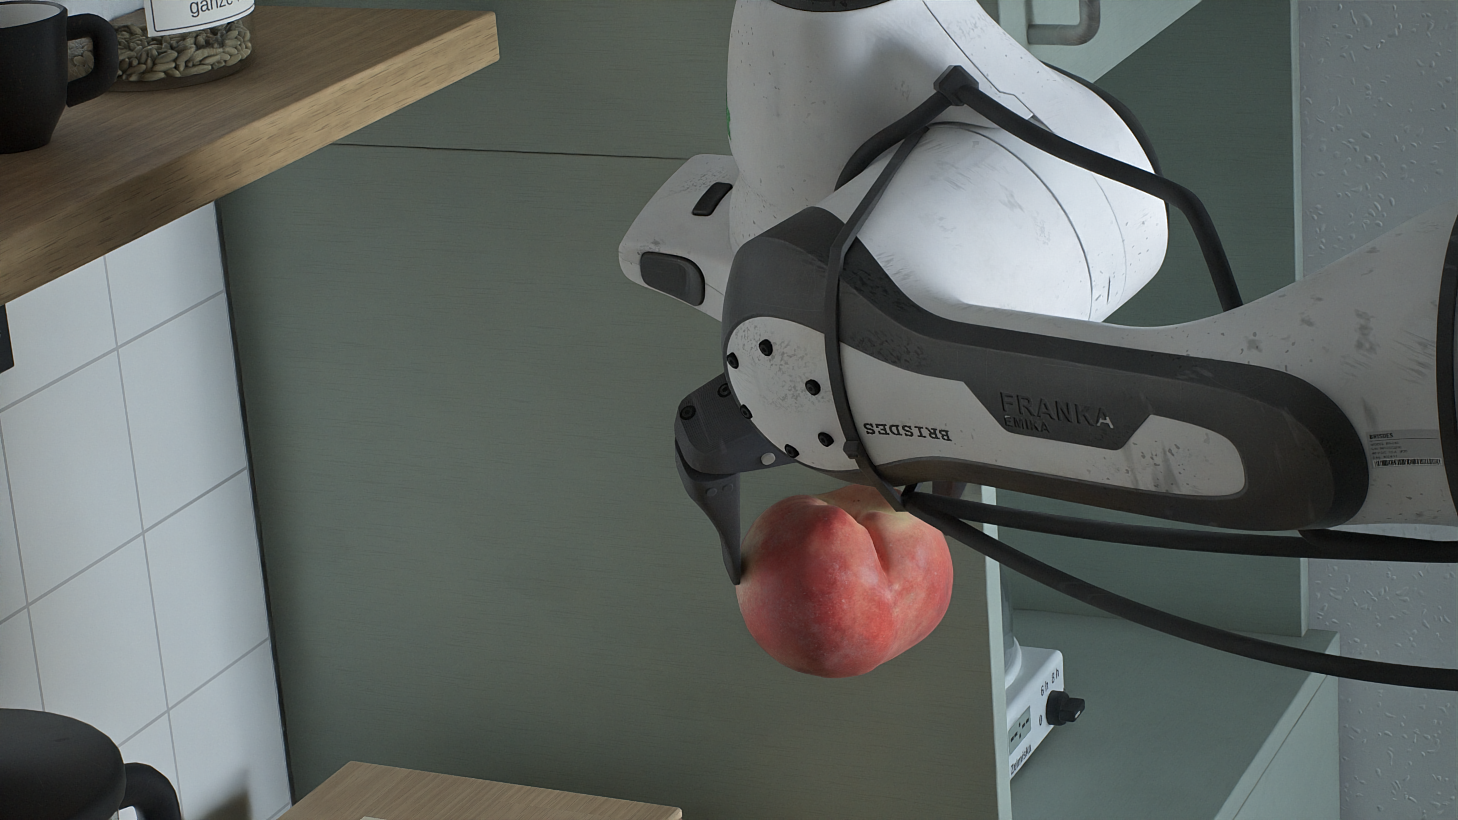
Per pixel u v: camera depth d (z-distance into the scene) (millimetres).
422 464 1733
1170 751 2042
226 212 1732
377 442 1740
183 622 1721
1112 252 1167
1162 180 1075
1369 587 2195
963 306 1098
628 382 1663
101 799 1224
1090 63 1640
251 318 1748
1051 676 2057
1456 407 997
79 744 1269
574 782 1760
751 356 1135
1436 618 2182
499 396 1698
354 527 1765
